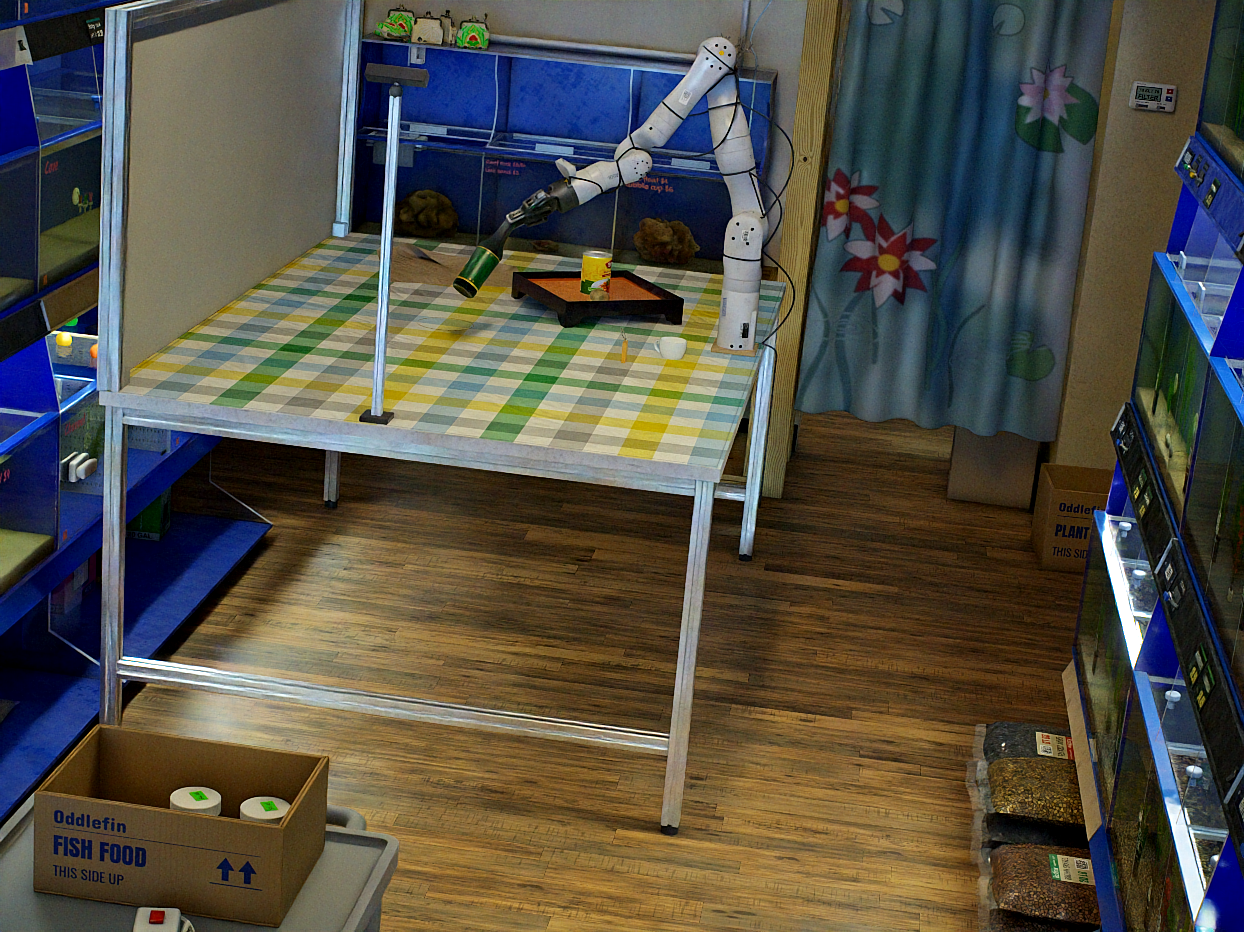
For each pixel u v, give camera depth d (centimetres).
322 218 622.3
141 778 279.1
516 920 430.8
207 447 610.3
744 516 643.3
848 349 697.4
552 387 495.4
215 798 272.8
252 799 273.5
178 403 459.1
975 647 596.3
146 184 473.6
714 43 522.2
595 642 575.2
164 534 609.9
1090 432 684.9
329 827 282.9
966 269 683.8
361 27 622.5
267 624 566.8
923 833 483.8
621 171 526.4
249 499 661.2
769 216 739.5
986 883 463.5
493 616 586.6
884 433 795.1
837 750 522.7
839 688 559.8
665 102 526.6
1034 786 455.3
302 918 262.3
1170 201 662.2
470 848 458.1
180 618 552.8
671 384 507.2
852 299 693.1
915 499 721.3
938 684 568.3
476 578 613.3
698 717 534.2
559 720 470.7
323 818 276.6
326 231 628.4
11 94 475.6
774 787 499.9
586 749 510.6
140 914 253.1
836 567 649.4
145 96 466.0
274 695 475.8
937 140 675.2
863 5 658.4
